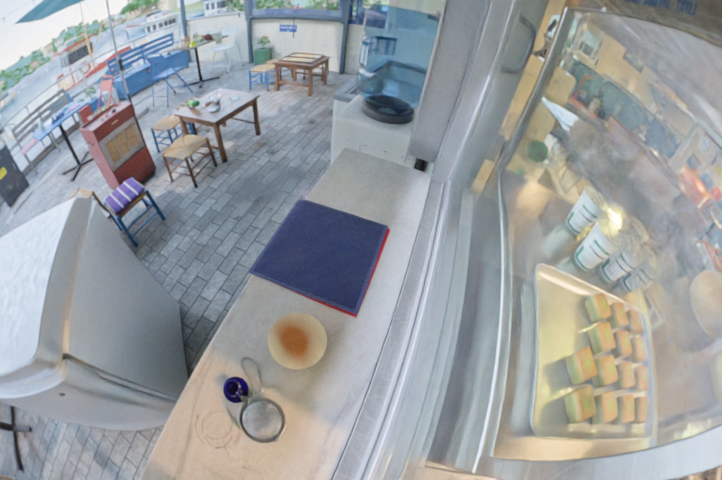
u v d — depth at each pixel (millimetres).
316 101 3078
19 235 415
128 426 728
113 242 753
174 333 1125
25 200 1649
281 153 2313
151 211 1760
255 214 1839
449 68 490
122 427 722
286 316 364
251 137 2455
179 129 2529
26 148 1680
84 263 543
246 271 1556
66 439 637
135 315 797
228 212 1827
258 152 2301
